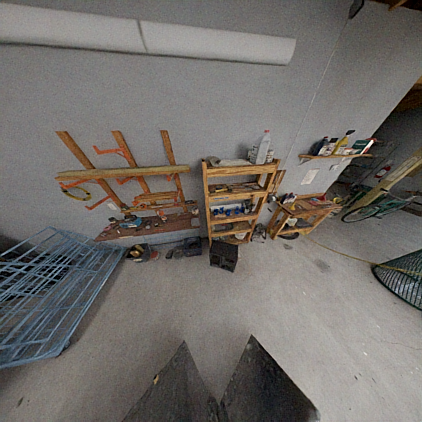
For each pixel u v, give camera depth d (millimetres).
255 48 693
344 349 994
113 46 611
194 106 863
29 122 767
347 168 4102
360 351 983
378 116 1172
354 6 649
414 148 2793
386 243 1955
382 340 1034
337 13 692
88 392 846
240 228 1694
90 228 1498
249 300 1306
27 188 1039
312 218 2588
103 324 1158
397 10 725
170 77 745
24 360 826
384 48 834
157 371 917
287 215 1615
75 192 1142
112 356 985
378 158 3176
